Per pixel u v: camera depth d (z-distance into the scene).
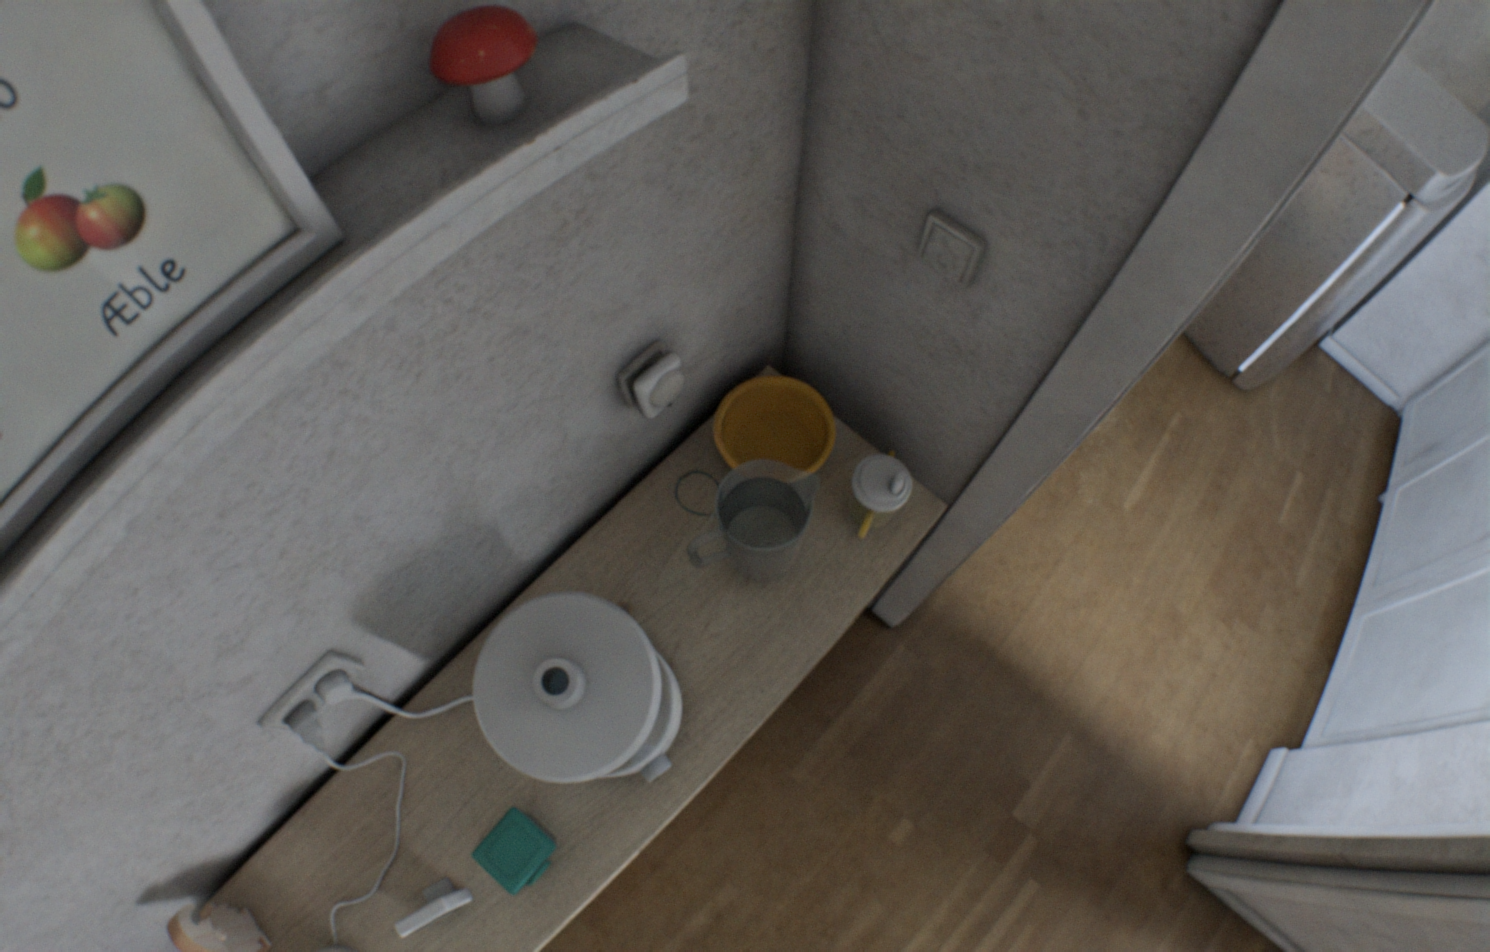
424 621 0.689
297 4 0.234
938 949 1.212
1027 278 0.580
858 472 0.794
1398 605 1.289
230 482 0.374
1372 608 1.388
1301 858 0.928
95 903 0.441
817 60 0.566
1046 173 0.486
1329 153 1.220
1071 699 1.460
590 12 0.368
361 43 0.274
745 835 1.331
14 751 0.300
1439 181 1.016
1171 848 1.285
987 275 0.615
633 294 0.621
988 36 0.433
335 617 0.553
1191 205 0.399
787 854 1.313
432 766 0.707
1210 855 1.224
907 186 0.607
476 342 0.494
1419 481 1.491
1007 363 0.680
